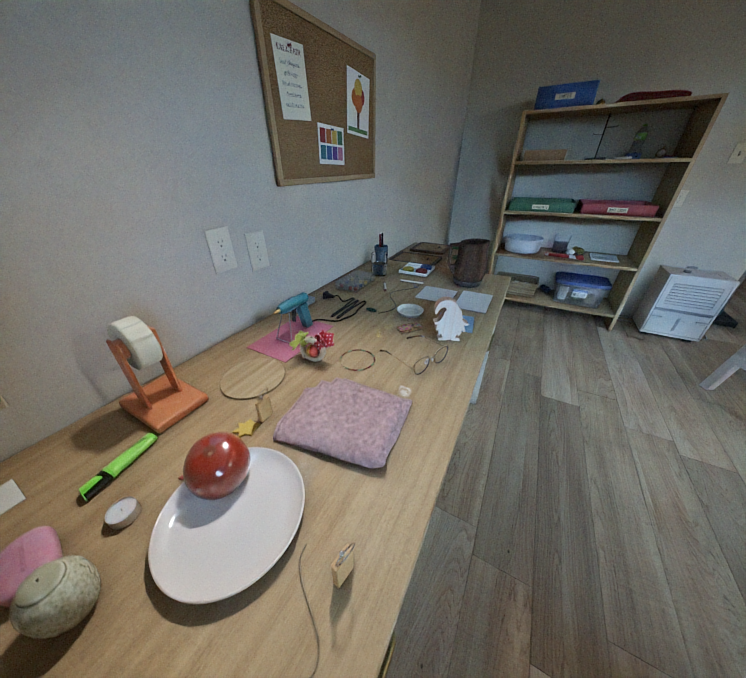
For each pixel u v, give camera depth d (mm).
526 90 2182
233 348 805
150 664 294
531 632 830
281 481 455
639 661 779
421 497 436
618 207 1952
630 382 1756
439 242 2671
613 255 2261
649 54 1829
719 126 1819
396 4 1201
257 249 875
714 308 1946
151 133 582
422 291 1131
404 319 938
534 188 2425
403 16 1267
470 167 2586
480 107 2362
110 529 405
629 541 1024
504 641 816
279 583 349
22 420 518
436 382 665
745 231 1959
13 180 445
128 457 489
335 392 595
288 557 372
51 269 504
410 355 761
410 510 420
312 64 877
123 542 391
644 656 786
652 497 1156
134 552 380
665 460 1297
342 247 1284
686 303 2053
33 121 448
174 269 684
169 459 501
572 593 904
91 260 548
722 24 1656
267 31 728
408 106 1508
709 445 1361
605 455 1325
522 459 1314
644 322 2172
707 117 1634
